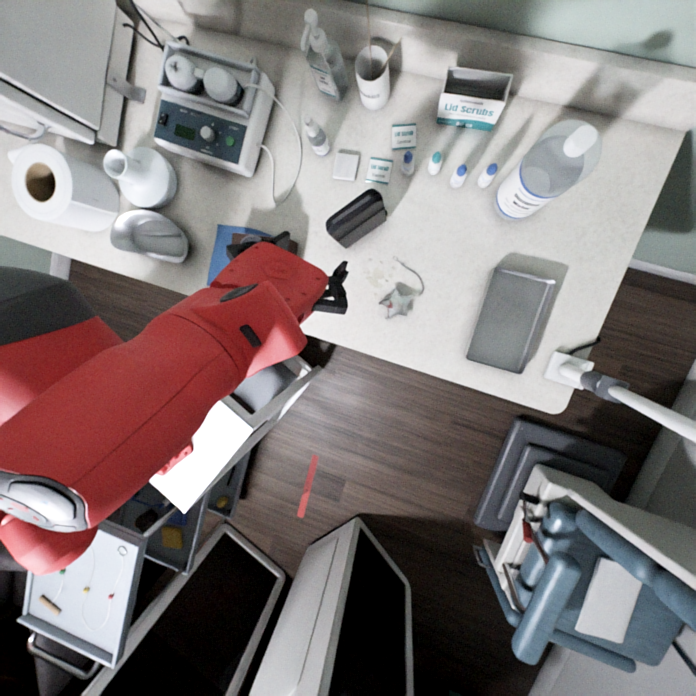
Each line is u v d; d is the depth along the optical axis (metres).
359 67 0.544
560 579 0.840
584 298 0.585
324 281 0.341
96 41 0.582
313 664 1.016
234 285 0.276
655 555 0.692
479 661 1.703
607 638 1.015
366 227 0.565
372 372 1.592
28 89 0.513
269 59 0.620
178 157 0.675
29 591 1.023
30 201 0.624
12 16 0.471
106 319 1.800
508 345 0.613
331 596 1.245
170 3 0.590
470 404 1.535
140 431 0.175
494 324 0.613
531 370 0.616
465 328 0.626
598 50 0.452
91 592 0.991
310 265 0.349
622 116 0.536
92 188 0.647
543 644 0.871
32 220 0.752
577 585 1.020
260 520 1.808
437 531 1.646
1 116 0.622
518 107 0.563
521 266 0.595
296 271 0.333
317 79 0.566
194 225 0.689
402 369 1.566
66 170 0.604
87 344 0.226
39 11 0.497
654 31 0.408
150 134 0.678
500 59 0.495
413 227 0.617
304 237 0.654
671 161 0.537
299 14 0.526
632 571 0.727
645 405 0.351
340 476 1.694
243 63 0.552
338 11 0.499
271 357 0.245
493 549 1.426
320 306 0.342
